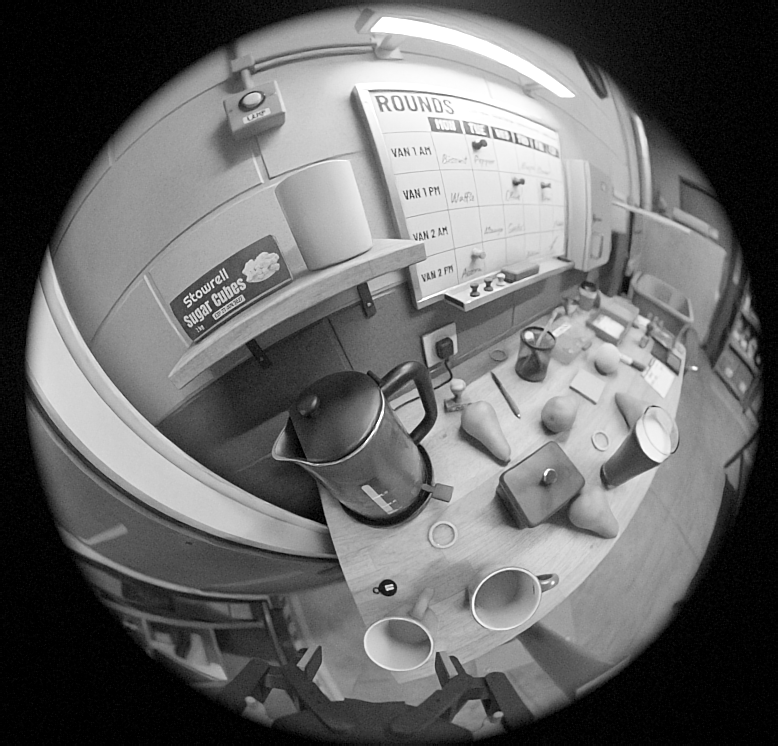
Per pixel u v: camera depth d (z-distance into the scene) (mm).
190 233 160
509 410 391
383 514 264
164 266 159
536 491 219
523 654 274
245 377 316
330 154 182
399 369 246
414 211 266
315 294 160
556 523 218
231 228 188
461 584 202
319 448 177
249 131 104
